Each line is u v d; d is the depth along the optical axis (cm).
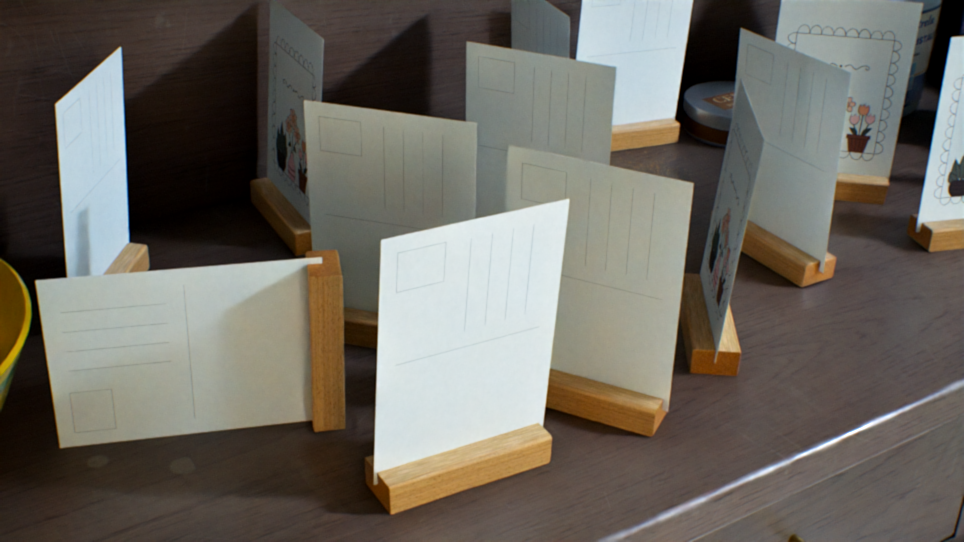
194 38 91.5
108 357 68.8
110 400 70.1
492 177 89.8
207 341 69.8
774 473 71.7
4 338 66.2
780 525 82.3
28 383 76.2
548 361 69.3
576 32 111.6
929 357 82.4
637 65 108.6
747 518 79.7
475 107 87.6
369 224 78.1
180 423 71.9
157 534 64.7
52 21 85.3
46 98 87.3
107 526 65.1
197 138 95.0
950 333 85.2
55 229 91.7
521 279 65.2
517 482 69.5
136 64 89.9
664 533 67.9
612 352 73.8
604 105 83.6
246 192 99.4
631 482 69.8
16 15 83.8
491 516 66.9
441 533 65.6
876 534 90.4
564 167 69.1
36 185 89.5
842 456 75.1
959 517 97.1
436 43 103.7
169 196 95.8
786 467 72.2
